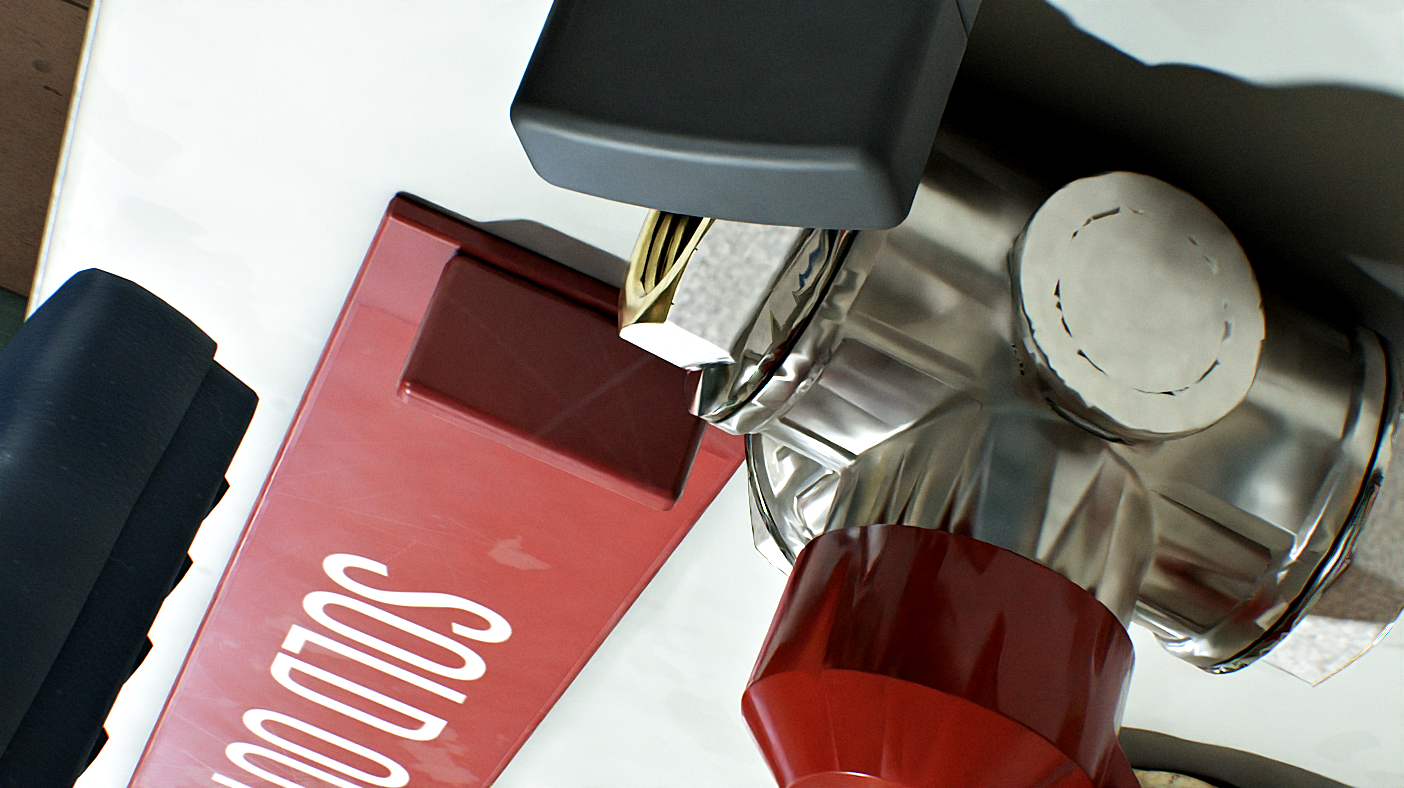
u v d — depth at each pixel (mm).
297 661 627
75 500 160
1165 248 400
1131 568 398
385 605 592
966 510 389
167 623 644
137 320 177
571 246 475
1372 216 408
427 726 634
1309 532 402
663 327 397
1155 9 387
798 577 396
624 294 413
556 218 469
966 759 379
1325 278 423
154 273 522
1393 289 420
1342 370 409
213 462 172
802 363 392
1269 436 402
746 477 518
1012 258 395
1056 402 393
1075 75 403
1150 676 533
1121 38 394
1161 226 400
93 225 514
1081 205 397
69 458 163
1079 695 384
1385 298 423
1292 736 535
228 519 593
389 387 519
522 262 477
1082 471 394
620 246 470
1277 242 419
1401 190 402
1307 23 381
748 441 438
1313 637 416
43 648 149
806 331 390
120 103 480
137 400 170
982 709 377
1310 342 410
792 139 326
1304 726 531
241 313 524
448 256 479
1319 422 404
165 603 635
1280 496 402
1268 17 382
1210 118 402
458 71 445
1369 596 410
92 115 486
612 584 555
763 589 550
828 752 383
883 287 391
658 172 334
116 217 510
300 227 495
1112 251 397
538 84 337
